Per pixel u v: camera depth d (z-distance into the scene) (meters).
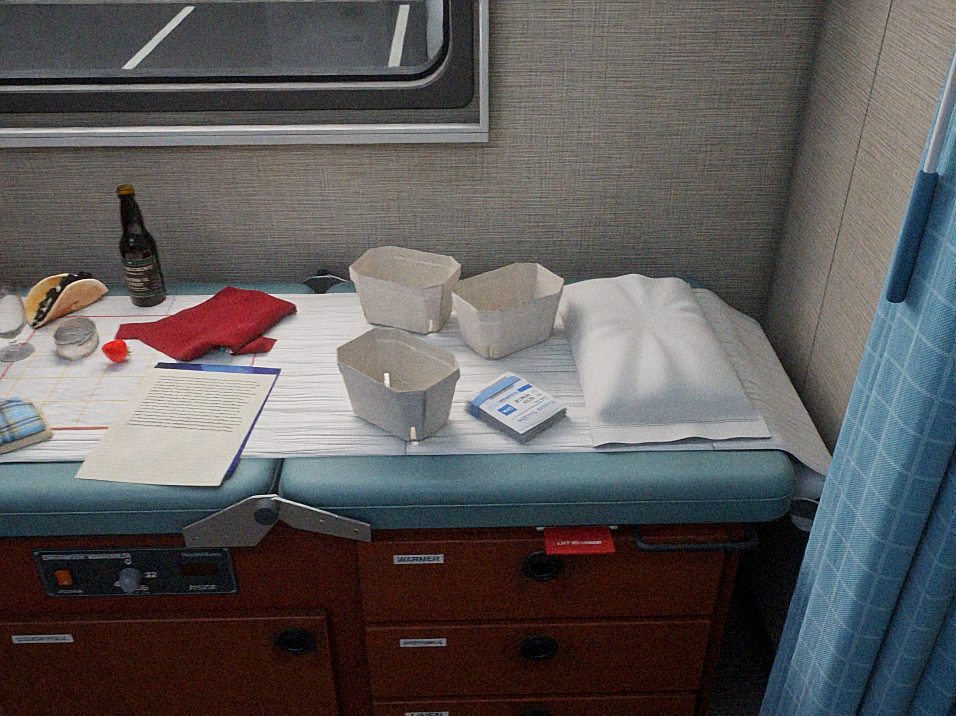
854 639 1.125
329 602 1.489
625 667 1.563
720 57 1.686
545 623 1.505
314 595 1.480
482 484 1.327
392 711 1.612
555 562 1.420
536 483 1.329
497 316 1.516
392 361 1.490
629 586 1.457
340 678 1.592
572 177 1.805
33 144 1.697
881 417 1.013
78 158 1.759
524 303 1.534
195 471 1.340
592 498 1.330
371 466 1.355
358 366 1.460
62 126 1.725
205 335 1.626
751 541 1.339
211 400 1.485
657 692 1.617
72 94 1.684
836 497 1.202
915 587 1.058
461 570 1.428
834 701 1.188
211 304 1.728
